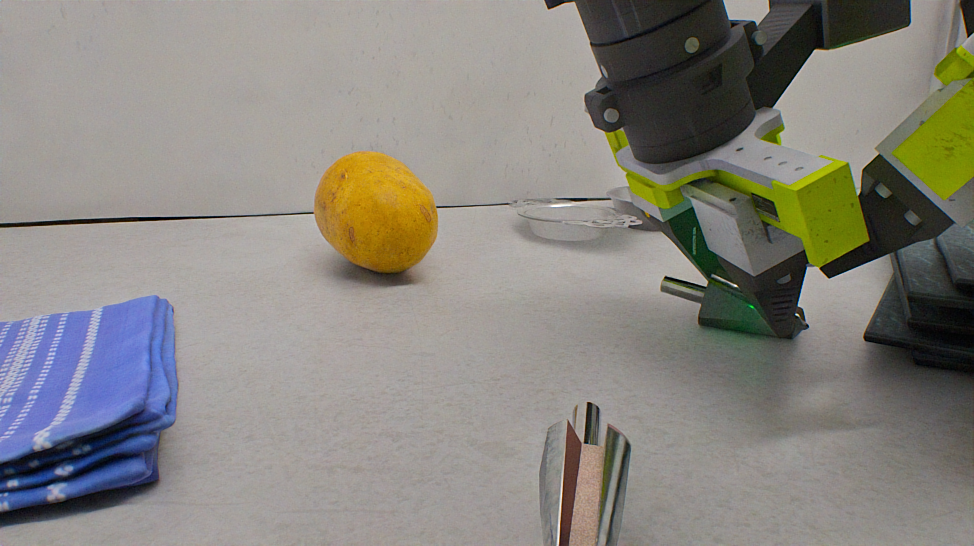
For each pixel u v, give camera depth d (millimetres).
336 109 662
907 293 329
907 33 790
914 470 257
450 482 247
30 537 218
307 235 588
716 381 326
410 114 684
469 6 665
